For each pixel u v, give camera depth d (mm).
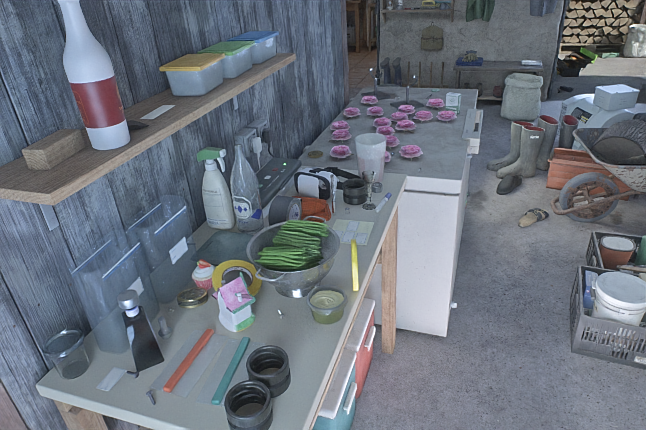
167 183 1381
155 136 1003
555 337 2231
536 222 3117
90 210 1114
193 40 1427
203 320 1159
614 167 2593
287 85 2124
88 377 1023
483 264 2757
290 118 2197
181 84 1309
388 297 2039
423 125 2384
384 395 2005
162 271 1350
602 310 2047
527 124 3679
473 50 5273
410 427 1866
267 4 1859
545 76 5168
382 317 2106
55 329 1055
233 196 1443
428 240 2004
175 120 1072
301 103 2309
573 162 3416
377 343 2267
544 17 4902
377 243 1407
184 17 1372
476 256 2830
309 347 1059
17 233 942
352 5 7925
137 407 947
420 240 2017
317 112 2541
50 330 1042
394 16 5367
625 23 6834
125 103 1184
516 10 4950
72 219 1067
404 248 2063
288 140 2202
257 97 1860
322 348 1054
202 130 1521
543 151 3710
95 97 876
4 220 913
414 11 5073
